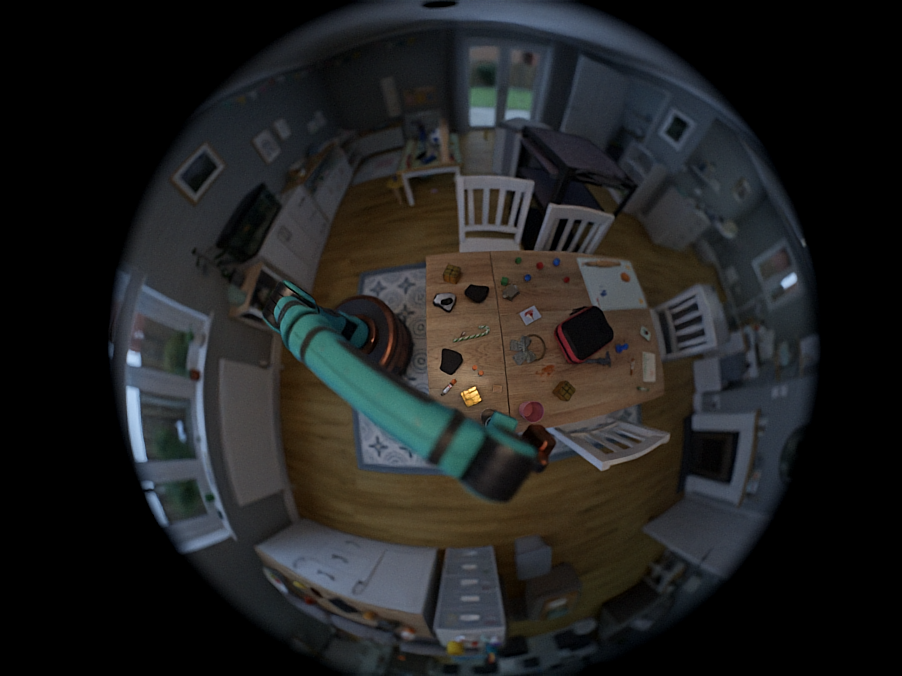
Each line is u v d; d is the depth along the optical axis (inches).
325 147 57.27
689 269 69.86
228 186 20.60
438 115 80.85
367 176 86.00
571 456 51.66
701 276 69.19
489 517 47.55
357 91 47.68
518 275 33.48
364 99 56.02
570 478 49.80
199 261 19.63
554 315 31.64
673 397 53.71
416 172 60.25
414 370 59.28
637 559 32.67
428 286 33.22
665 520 33.95
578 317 28.11
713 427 34.77
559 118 77.69
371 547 38.75
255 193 28.37
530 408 28.09
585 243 39.17
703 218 39.64
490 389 29.07
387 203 77.86
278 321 11.02
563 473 50.43
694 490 33.02
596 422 37.67
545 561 34.00
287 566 15.44
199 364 23.43
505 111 82.77
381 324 44.52
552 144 29.35
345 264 69.68
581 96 44.13
